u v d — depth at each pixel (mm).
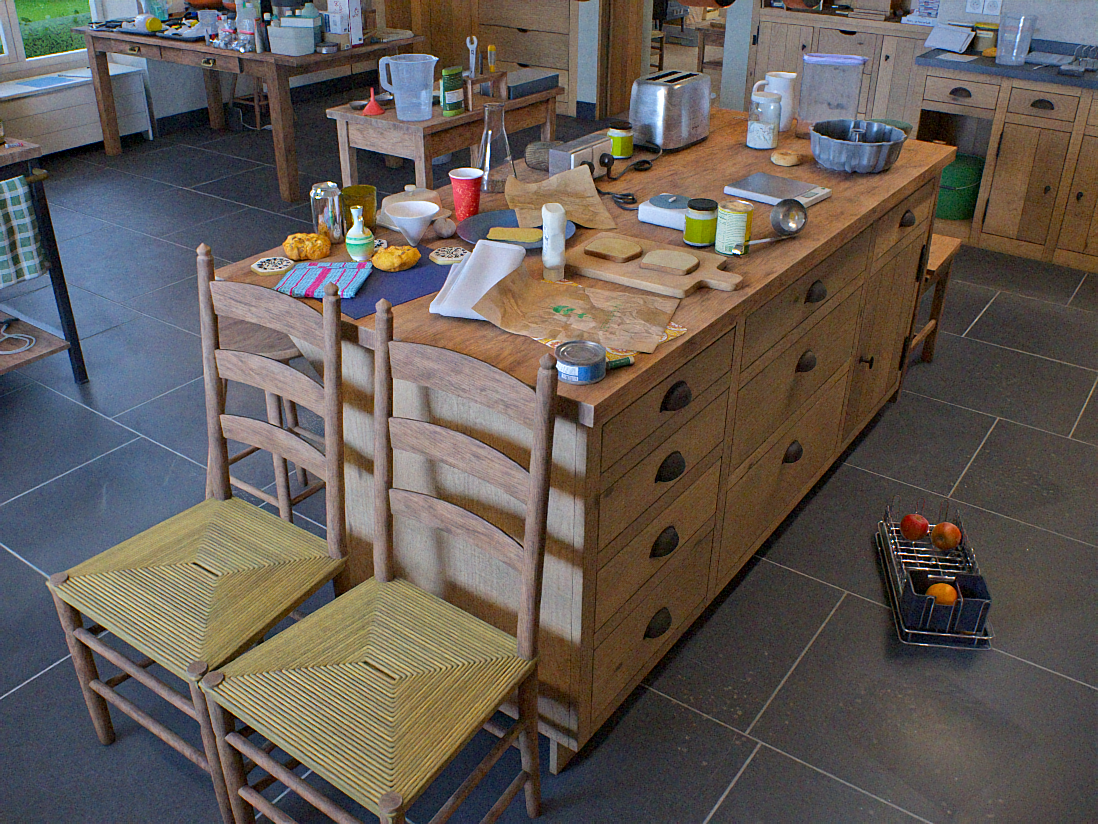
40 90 5881
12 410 3416
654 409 1835
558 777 2085
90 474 3071
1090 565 2712
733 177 2678
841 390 2822
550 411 1563
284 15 5285
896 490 3031
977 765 2110
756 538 2572
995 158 4691
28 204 3114
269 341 2432
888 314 3007
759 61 6235
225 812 1884
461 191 2297
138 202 5432
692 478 2087
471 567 1973
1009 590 2620
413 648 1773
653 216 2316
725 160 2824
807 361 2437
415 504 1841
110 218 5197
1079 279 4561
